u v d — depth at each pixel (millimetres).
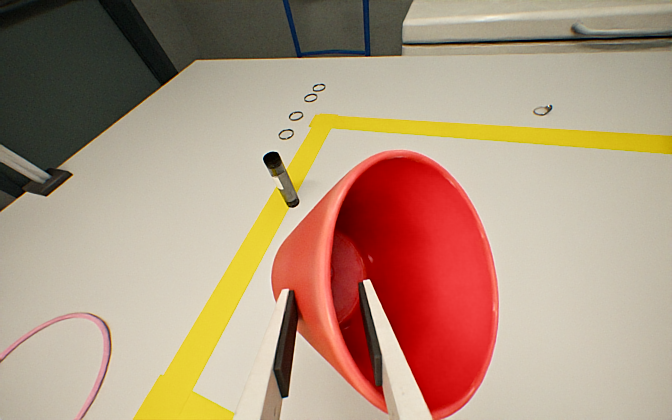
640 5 497
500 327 225
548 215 283
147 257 332
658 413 180
